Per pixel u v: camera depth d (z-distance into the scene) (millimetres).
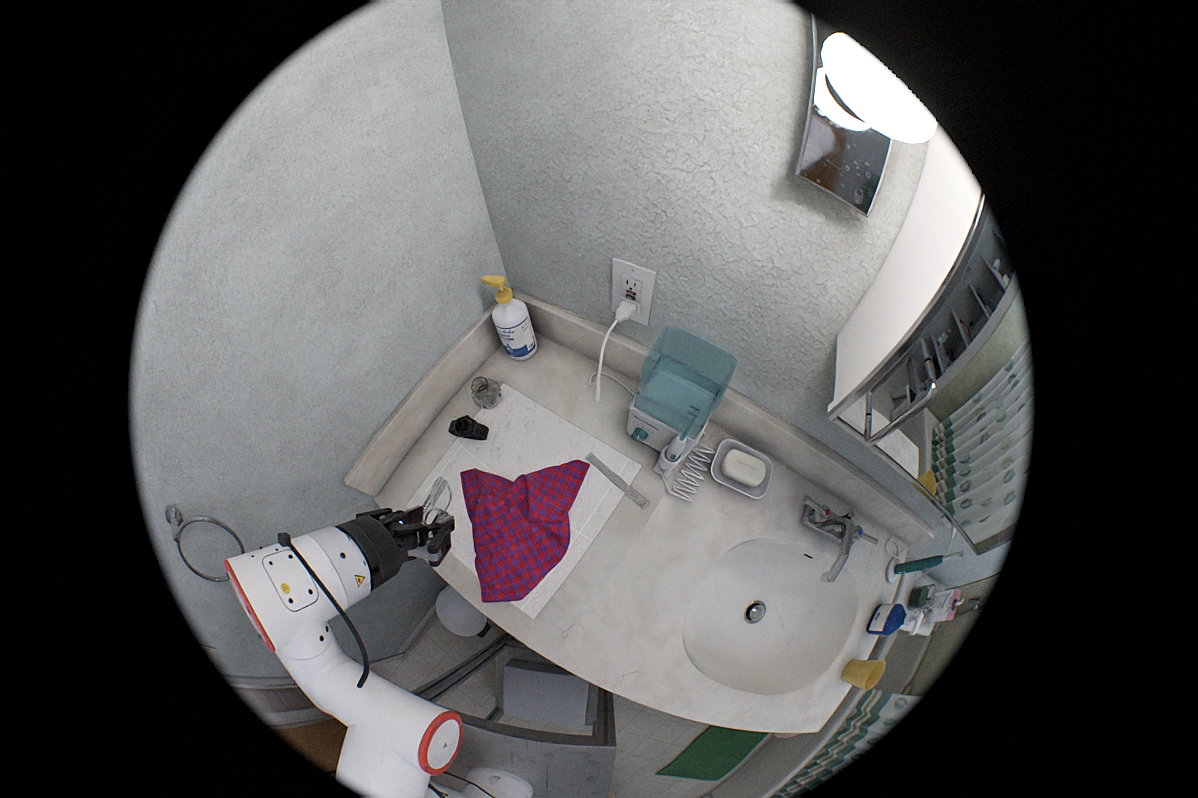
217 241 82
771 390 414
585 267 458
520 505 486
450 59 170
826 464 405
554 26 112
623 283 426
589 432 562
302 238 206
